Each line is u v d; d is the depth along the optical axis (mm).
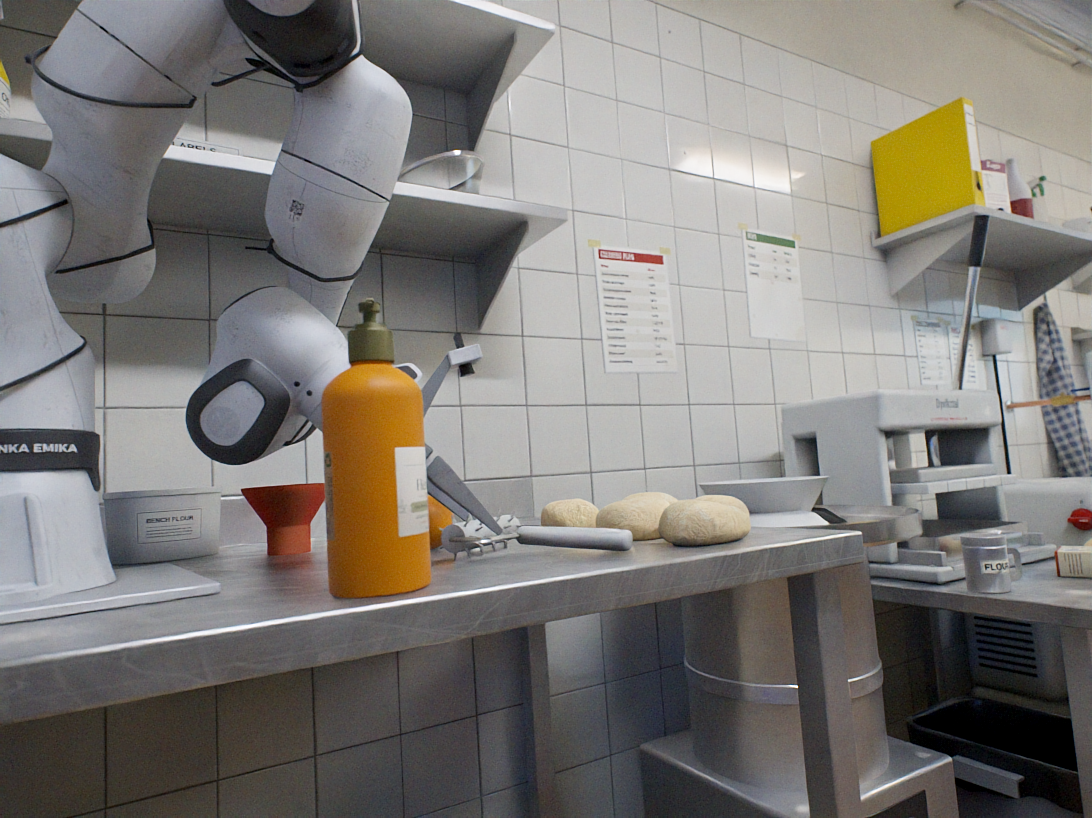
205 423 660
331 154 623
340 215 640
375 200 660
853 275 2053
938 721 1492
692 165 1770
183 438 1121
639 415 1593
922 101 2356
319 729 1173
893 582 1395
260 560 852
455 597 509
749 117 1901
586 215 1582
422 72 1364
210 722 1094
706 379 1710
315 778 1163
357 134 626
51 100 578
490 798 1310
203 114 1193
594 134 1621
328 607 480
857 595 1116
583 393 1522
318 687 1180
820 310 1959
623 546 675
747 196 1861
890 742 1218
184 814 1063
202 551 952
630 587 588
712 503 712
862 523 1015
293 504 892
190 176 973
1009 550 1268
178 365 1129
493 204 1162
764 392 1807
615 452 1547
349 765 1191
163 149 647
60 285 649
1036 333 2565
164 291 1131
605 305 1576
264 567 768
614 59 1679
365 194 647
